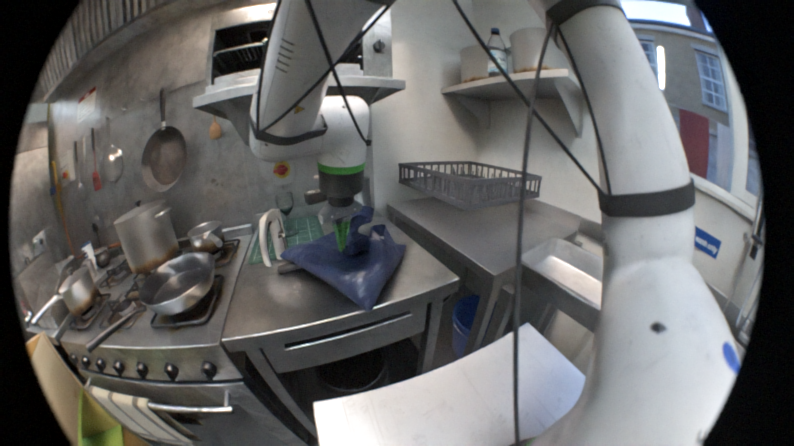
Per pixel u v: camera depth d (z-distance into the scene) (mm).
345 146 375
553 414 168
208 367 309
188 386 298
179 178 662
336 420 208
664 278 59
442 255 1435
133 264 399
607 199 124
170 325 313
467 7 867
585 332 697
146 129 495
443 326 1219
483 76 791
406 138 1054
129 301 307
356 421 209
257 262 584
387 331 513
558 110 702
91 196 366
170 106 528
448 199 747
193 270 483
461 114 1128
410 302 467
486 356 291
